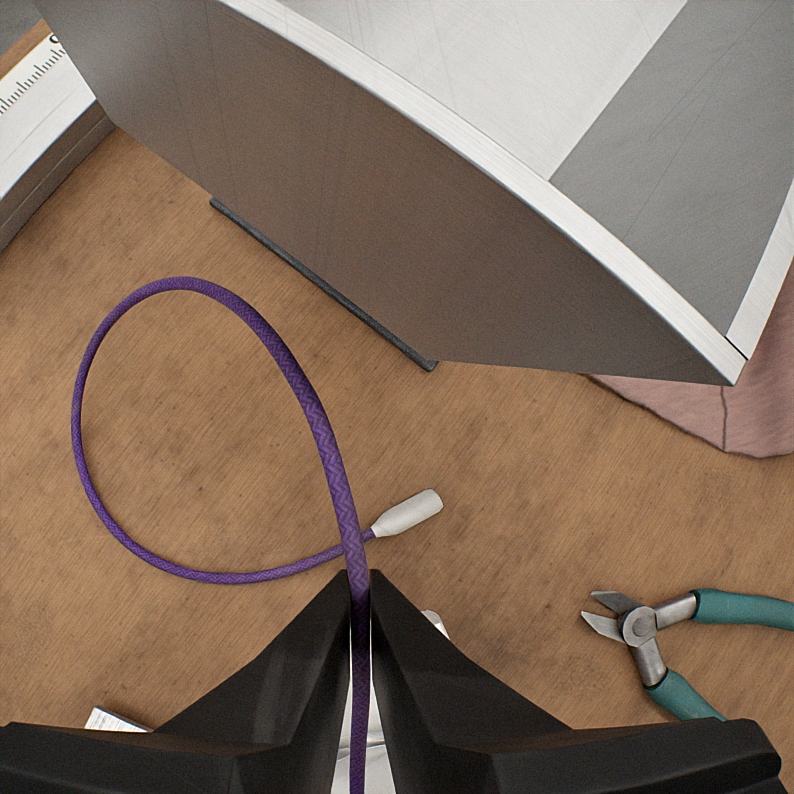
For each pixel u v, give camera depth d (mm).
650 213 89
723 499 230
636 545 222
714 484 231
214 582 199
